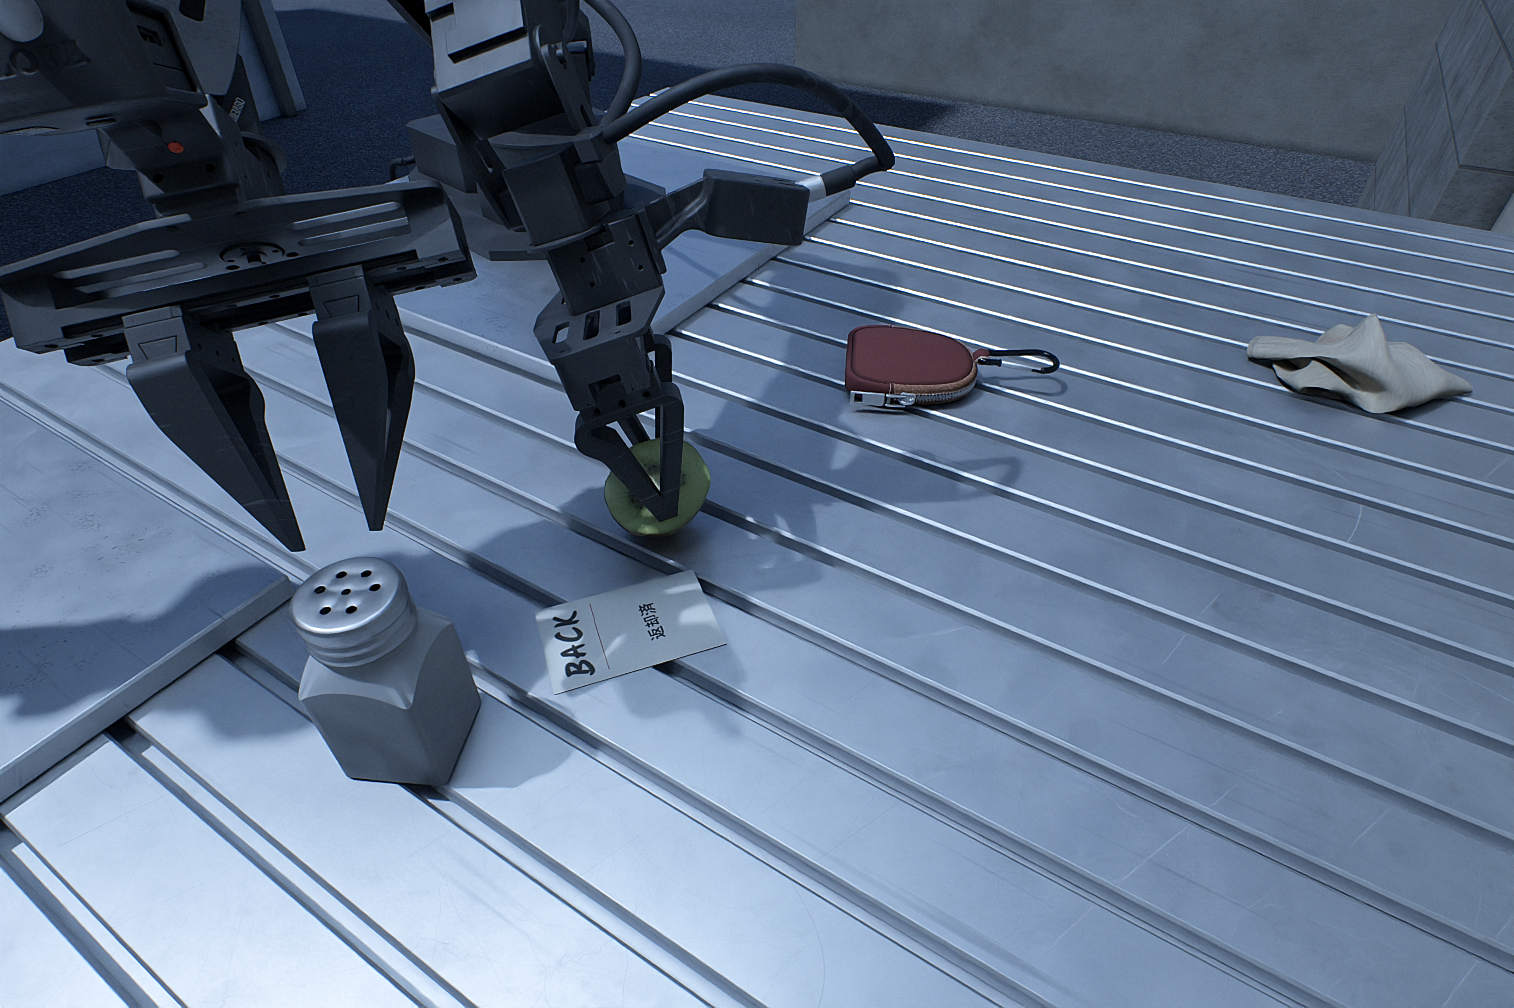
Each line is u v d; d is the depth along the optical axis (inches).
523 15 12.85
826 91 13.48
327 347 11.07
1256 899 12.08
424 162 32.19
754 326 25.22
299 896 12.58
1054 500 18.96
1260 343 23.53
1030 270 28.23
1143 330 25.04
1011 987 11.28
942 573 17.17
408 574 17.15
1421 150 90.68
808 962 11.43
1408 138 101.27
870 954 11.51
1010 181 34.81
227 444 11.17
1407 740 14.13
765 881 12.28
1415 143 95.62
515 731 14.26
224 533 18.13
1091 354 23.95
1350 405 21.97
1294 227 31.07
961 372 21.83
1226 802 13.25
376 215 11.74
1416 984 11.22
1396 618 16.23
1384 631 16.34
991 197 33.41
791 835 12.83
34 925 11.80
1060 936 11.69
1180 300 26.65
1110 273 28.05
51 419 22.15
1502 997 11.09
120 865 12.47
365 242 12.52
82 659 14.70
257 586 16.06
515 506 18.80
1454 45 95.27
